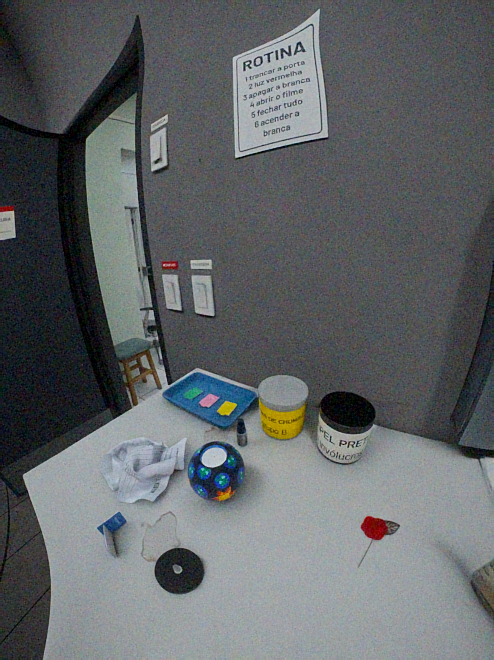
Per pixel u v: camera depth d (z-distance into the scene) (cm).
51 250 100.5
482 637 14.9
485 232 26.5
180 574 20.0
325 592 17.9
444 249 31.1
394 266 36.2
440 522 22.9
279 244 46.3
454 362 34.8
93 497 29.7
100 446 40.7
